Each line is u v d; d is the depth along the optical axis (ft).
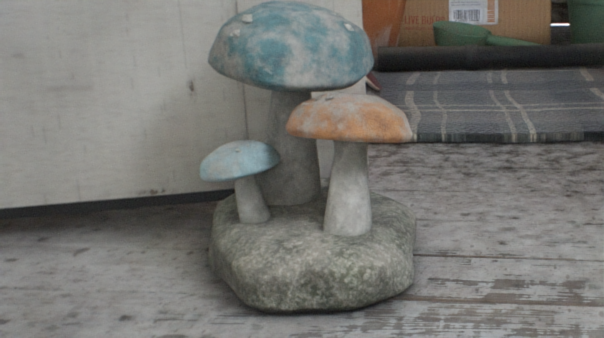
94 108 2.482
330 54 2.157
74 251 2.474
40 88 2.433
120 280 2.288
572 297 2.169
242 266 2.091
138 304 2.155
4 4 2.358
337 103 2.086
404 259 2.179
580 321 2.049
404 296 2.181
